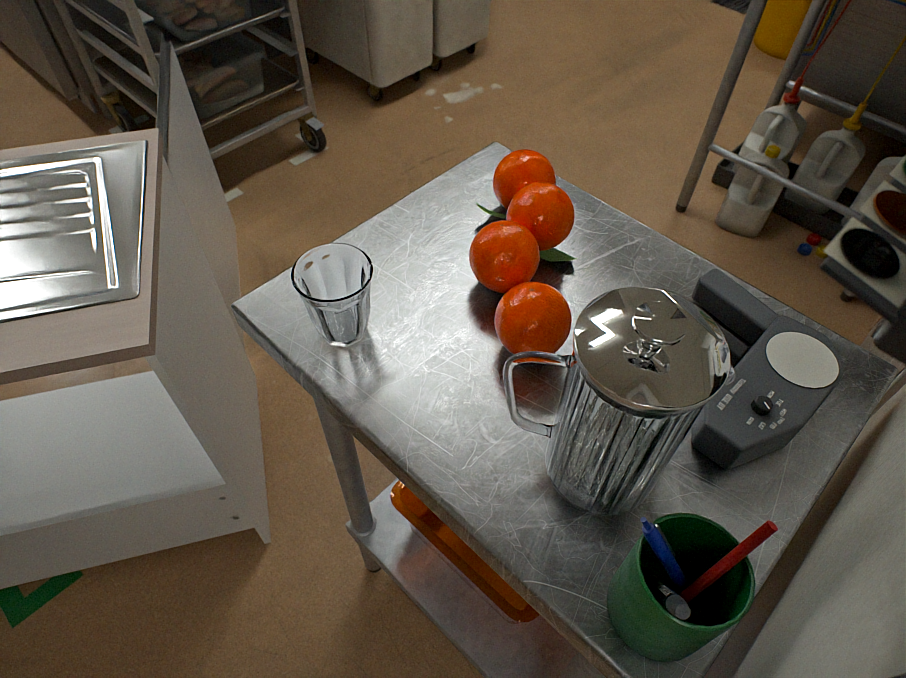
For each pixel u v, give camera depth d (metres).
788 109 2.039
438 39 2.575
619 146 2.417
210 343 1.224
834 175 2.035
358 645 1.295
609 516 0.542
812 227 2.105
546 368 0.640
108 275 0.917
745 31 1.675
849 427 0.601
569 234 0.768
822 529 0.569
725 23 3.088
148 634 1.302
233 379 1.384
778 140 2.116
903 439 0.526
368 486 1.519
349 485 1.019
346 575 1.385
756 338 0.644
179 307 1.041
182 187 1.285
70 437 1.463
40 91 2.620
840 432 0.597
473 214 0.789
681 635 0.409
